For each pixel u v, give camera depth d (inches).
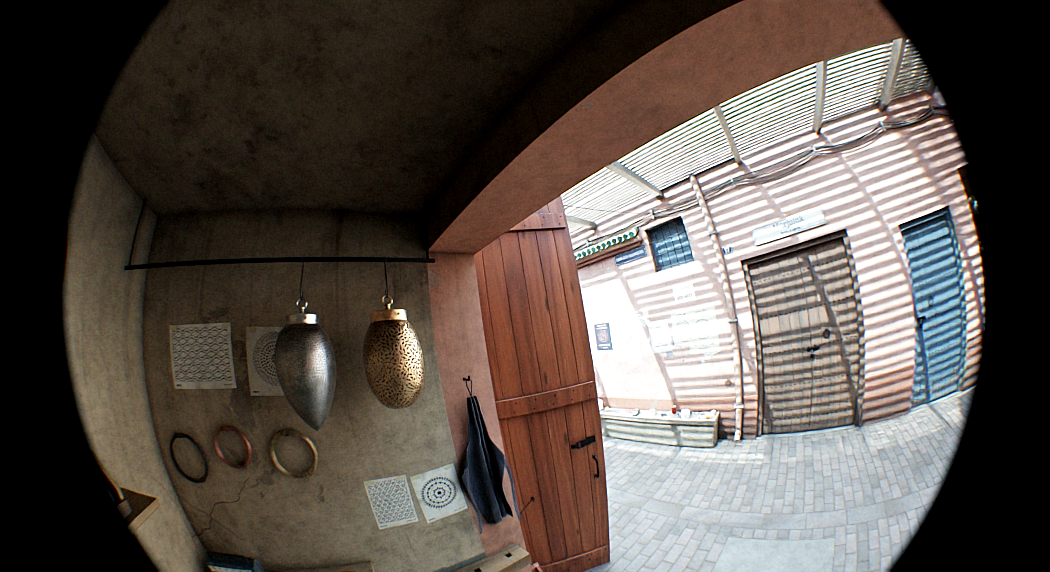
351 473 22.62
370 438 25.66
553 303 57.48
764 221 83.62
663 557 41.80
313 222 26.60
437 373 33.40
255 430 16.62
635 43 9.61
